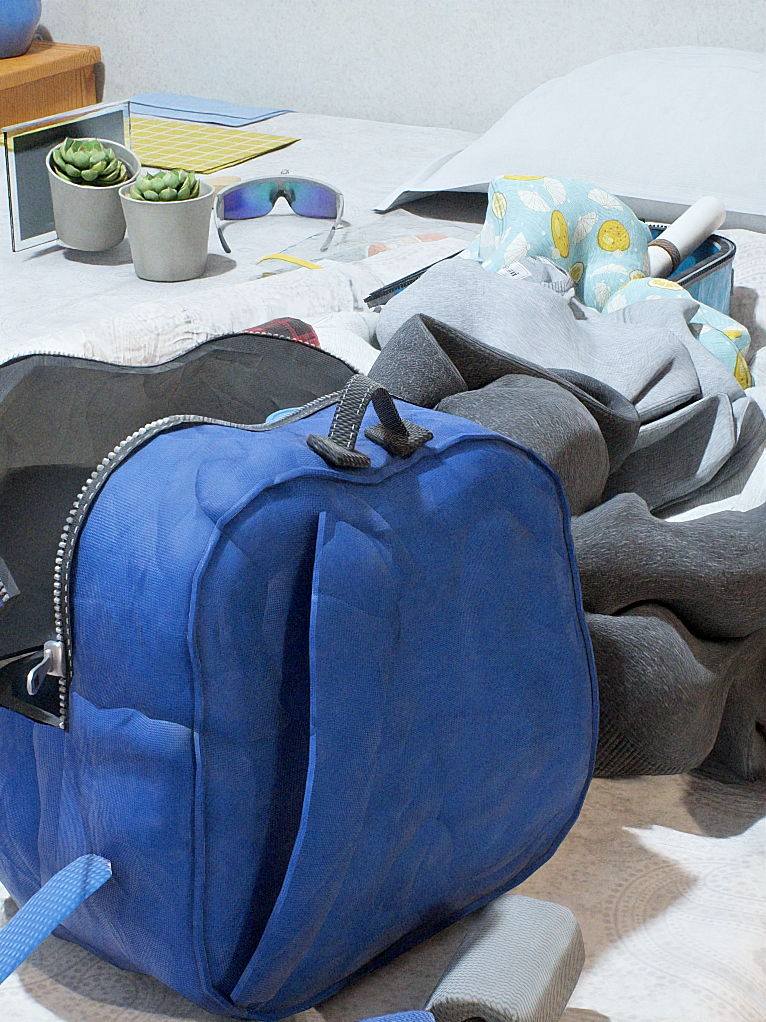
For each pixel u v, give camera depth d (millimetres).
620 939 1081
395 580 1001
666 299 1526
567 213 1642
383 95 2839
